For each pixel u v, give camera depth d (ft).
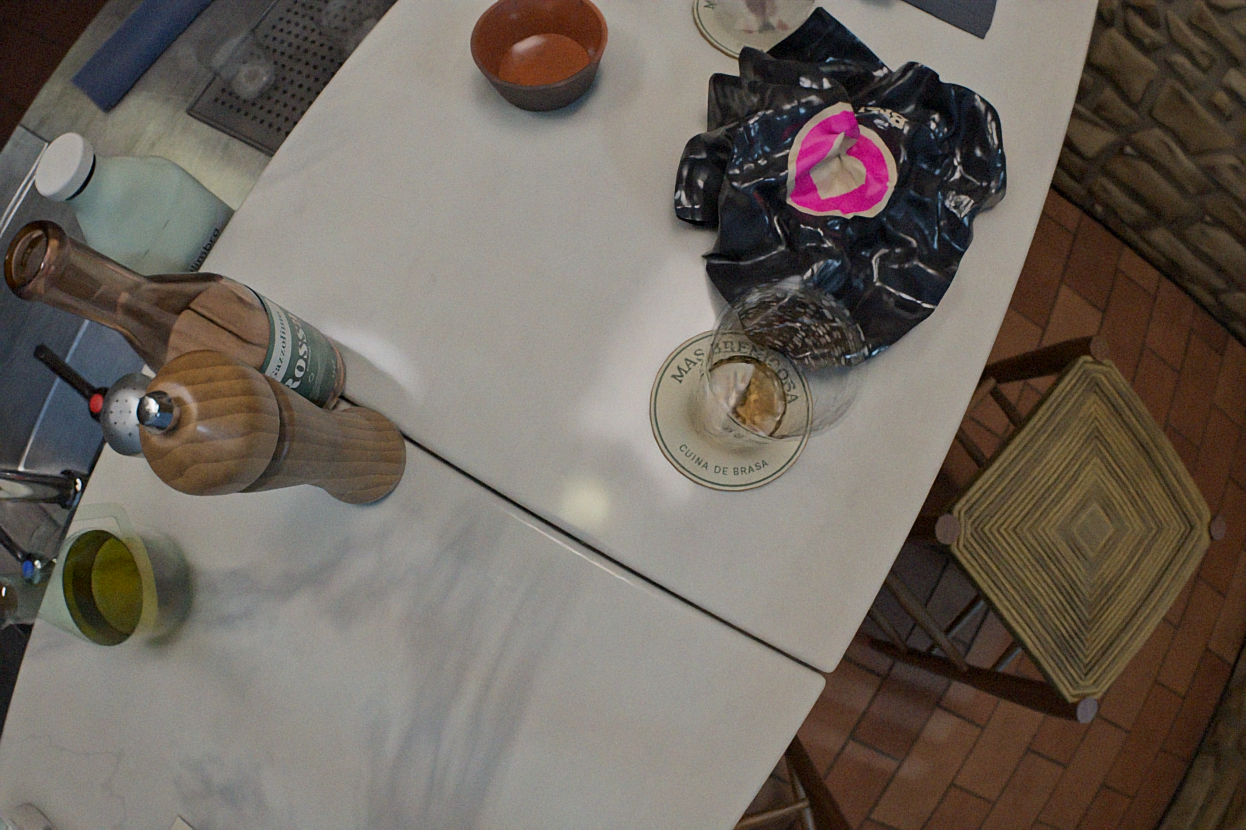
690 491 1.245
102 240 1.085
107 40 1.832
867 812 4.182
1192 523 2.147
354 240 1.316
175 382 0.651
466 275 1.303
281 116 1.814
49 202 1.956
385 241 1.315
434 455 1.304
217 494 0.711
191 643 1.207
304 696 1.195
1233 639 4.265
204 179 1.801
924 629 3.015
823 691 4.313
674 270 1.300
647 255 1.305
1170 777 4.114
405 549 1.234
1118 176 4.175
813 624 1.209
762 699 1.192
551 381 1.273
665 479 1.248
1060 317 4.650
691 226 1.312
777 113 1.118
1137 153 3.874
